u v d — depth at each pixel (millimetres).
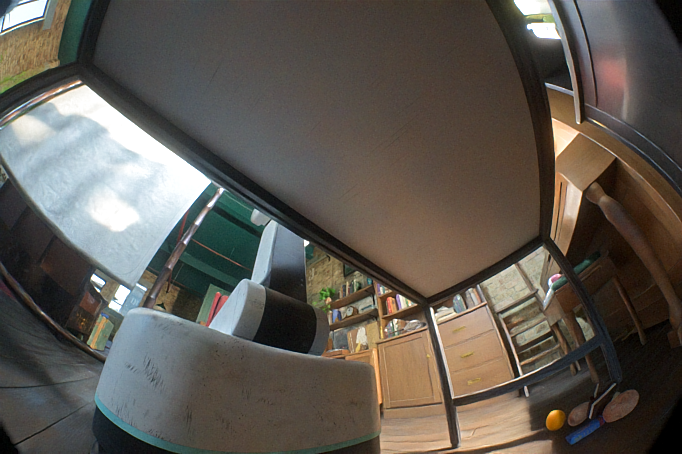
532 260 1309
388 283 679
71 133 320
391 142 369
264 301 300
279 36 234
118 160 506
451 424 446
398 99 310
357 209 490
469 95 288
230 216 4175
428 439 538
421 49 244
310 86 297
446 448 386
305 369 224
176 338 146
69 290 647
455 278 760
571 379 361
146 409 81
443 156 384
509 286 1396
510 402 615
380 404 1642
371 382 287
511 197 454
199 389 126
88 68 145
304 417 175
